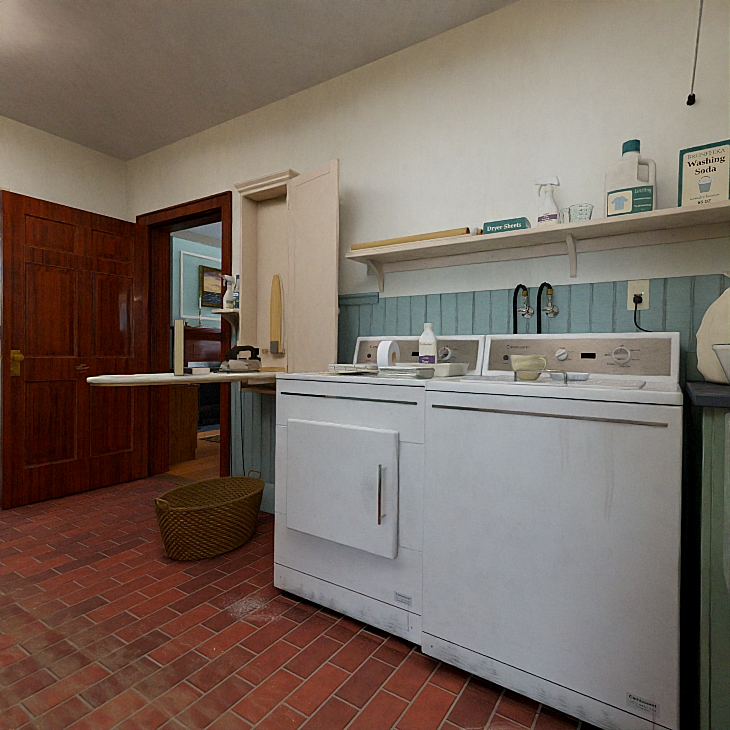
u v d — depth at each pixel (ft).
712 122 5.388
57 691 4.438
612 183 5.508
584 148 6.128
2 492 9.329
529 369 4.449
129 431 11.447
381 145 7.876
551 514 4.139
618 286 5.912
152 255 11.945
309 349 8.016
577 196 6.175
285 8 6.788
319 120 8.629
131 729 3.998
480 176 6.913
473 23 6.968
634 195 5.382
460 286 7.095
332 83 8.454
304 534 5.903
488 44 6.841
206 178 10.465
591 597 3.965
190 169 10.784
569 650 4.067
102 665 4.806
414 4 6.677
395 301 7.738
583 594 4.000
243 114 9.768
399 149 7.681
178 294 19.129
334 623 5.561
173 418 13.268
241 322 9.212
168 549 7.190
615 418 3.854
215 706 4.251
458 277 7.112
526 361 4.735
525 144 6.548
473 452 4.538
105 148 11.535
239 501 7.459
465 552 4.591
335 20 7.009
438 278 7.299
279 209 9.168
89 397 10.634
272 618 5.638
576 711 4.039
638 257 5.791
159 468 12.264
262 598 6.090
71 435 10.364
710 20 5.403
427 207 7.400
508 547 4.354
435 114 7.317
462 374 6.144
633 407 3.782
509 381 4.513
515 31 6.624
